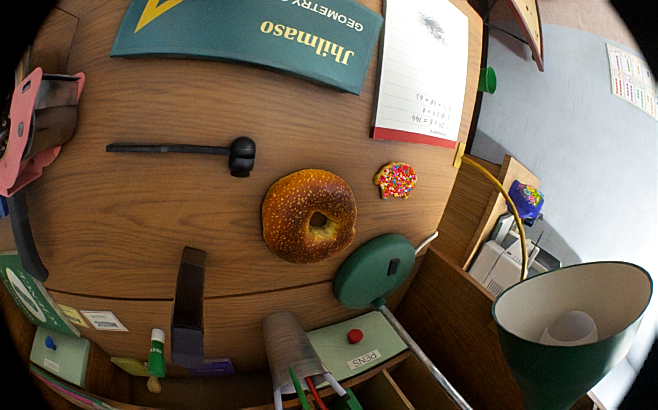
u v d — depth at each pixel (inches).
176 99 4.01
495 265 18.27
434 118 7.96
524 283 5.17
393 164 8.16
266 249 7.71
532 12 13.39
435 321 12.62
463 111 8.99
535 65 25.58
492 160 46.62
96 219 3.79
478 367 8.47
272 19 3.46
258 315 9.34
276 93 5.29
